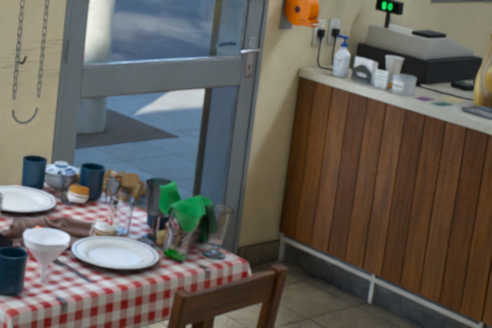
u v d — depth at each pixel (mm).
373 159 5069
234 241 5354
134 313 3104
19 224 3335
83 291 3023
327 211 5281
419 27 5872
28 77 4461
